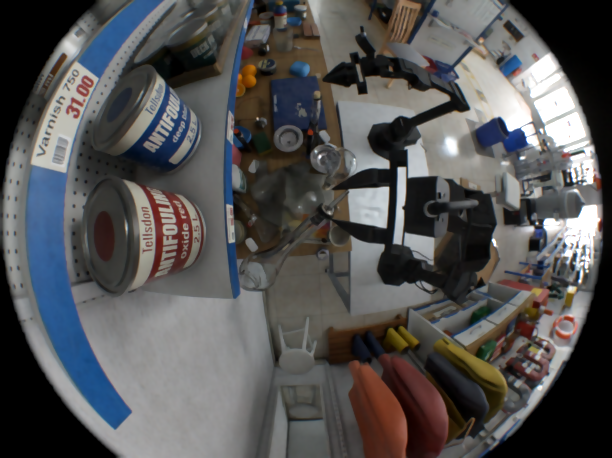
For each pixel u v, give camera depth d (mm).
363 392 630
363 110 777
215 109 295
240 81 683
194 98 296
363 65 313
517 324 671
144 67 138
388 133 690
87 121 140
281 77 733
